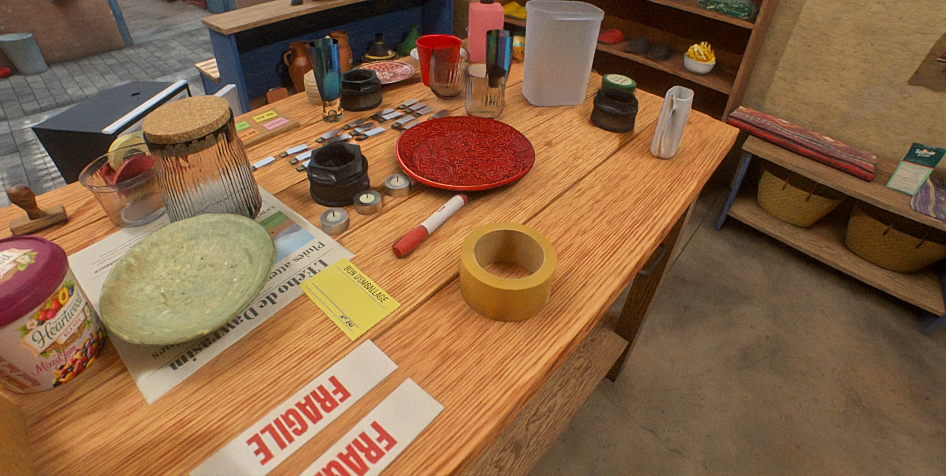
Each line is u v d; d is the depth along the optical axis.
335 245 0.547
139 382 0.386
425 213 0.602
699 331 1.519
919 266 1.548
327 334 0.446
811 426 1.231
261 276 0.442
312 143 0.740
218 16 1.832
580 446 1.202
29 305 0.325
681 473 1.134
